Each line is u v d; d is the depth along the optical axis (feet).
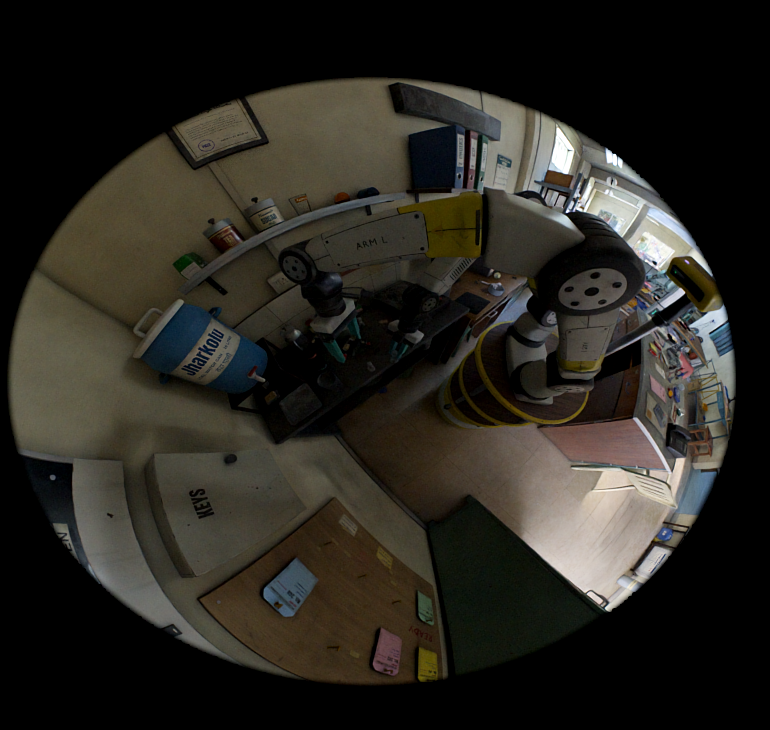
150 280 0.716
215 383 1.316
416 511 3.233
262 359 1.737
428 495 3.377
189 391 1.313
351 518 1.687
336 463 2.994
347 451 4.016
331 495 1.962
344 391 2.138
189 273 0.787
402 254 0.411
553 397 1.342
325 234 0.408
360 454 4.214
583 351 0.478
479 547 1.423
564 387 0.848
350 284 2.482
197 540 0.331
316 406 2.114
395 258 0.438
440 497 3.287
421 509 3.234
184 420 1.043
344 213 1.369
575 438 2.280
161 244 0.552
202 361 1.060
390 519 2.362
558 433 2.740
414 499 3.398
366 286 2.715
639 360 1.490
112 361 0.551
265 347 1.994
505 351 1.700
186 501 0.467
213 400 1.590
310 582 0.538
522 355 1.495
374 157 0.702
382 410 4.650
